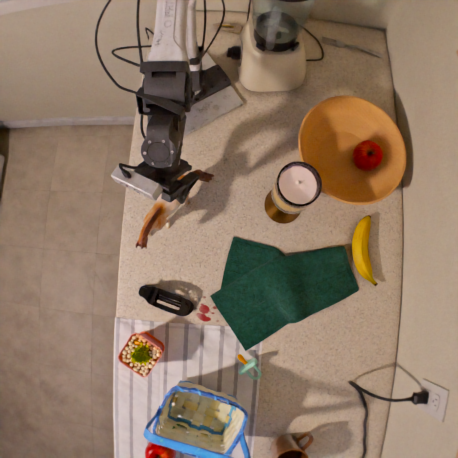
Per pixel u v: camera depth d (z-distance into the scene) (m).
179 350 0.852
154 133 0.553
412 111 0.839
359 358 0.847
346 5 0.896
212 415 0.825
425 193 0.780
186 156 0.915
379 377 0.839
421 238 0.792
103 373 1.717
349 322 0.859
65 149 1.872
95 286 1.776
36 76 1.356
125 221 0.894
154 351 0.771
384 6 0.866
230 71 0.947
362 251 0.844
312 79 0.944
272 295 0.843
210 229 0.891
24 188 1.845
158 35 0.550
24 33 1.042
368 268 0.844
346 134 0.910
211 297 0.854
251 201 0.899
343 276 0.866
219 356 0.850
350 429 0.821
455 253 0.639
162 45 0.552
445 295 0.662
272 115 0.929
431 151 0.749
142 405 0.832
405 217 0.886
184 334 0.857
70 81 1.423
